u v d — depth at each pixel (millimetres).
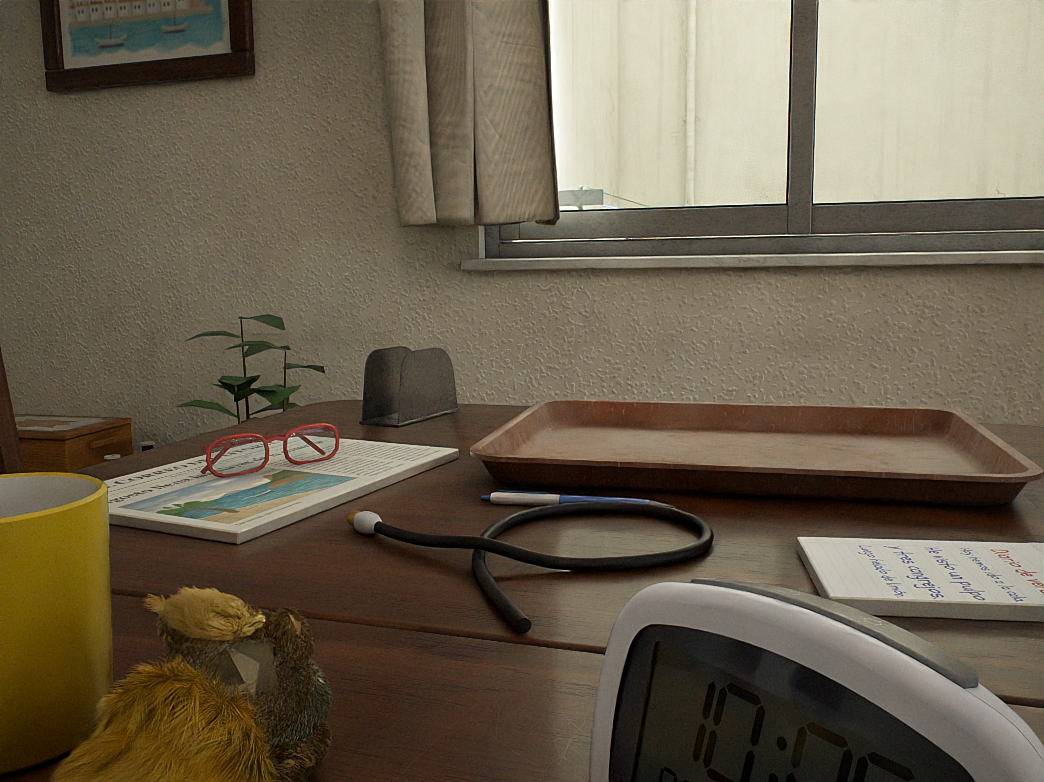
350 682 396
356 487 709
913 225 1608
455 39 1586
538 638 440
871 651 213
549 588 508
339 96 1842
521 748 340
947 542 551
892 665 208
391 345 1877
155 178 2003
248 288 1966
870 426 934
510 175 1609
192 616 291
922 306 1557
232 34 1868
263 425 1042
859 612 234
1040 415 1522
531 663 413
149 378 2077
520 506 680
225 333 1797
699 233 1693
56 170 2083
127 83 1964
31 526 318
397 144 1638
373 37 1803
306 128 1874
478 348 1819
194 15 1905
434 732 353
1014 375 1527
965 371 1549
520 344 1790
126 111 2004
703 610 253
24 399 2199
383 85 1809
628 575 527
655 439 914
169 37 1930
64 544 329
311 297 1921
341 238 1881
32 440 1824
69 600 332
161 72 1931
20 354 2185
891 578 490
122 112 2008
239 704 282
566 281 1745
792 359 1634
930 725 198
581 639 438
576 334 1752
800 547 554
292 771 321
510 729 354
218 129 1938
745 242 1663
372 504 691
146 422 2095
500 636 445
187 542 601
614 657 279
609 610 474
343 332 1908
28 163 2105
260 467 767
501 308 1793
